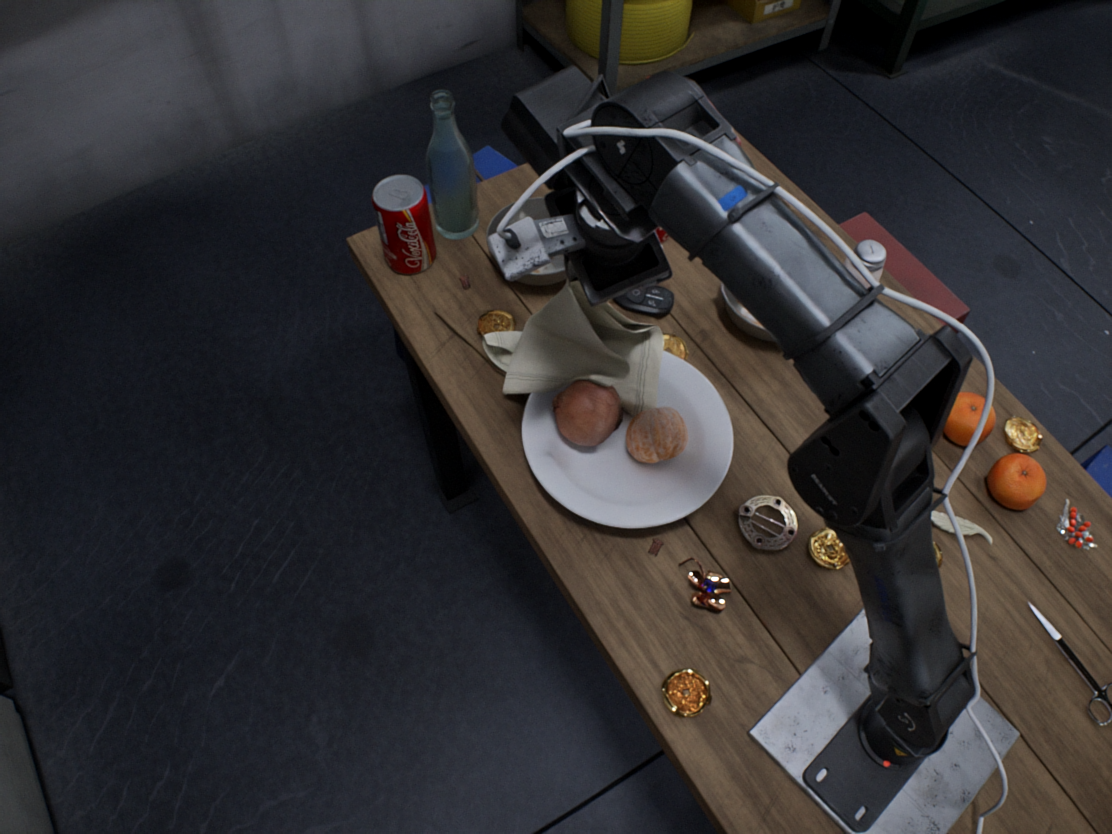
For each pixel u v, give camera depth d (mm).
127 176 2113
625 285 649
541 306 1004
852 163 2229
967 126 2340
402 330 985
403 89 2383
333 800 1347
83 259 2014
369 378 1819
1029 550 834
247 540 1605
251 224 2077
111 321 1904
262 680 1456
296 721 1418
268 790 1352
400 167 2194
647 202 511
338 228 2069
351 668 1473
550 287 1021
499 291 1017
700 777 715
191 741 1392
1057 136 2334
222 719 1415
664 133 464
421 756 1391
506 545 1609
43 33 1702
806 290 452
